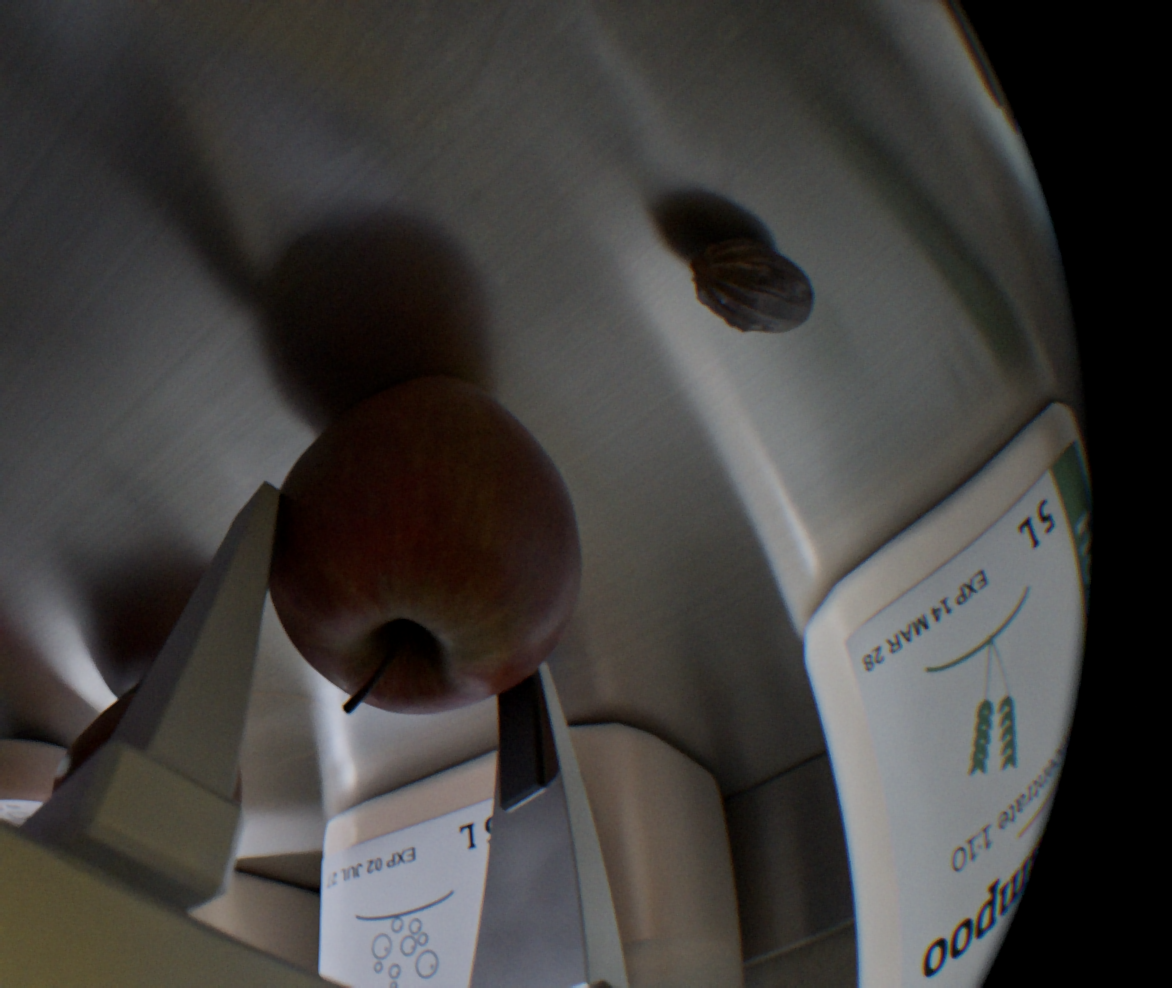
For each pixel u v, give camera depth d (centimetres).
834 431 13.5
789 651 20.2
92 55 11.8
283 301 14.8
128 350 16.4
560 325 13.8
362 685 14.0
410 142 11.8
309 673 24.9
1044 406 9.0
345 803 33.0
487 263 13.2
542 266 12.9
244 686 10.0
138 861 7.4
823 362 12.3
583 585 19.5
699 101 9.5
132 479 19.4
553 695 13.3
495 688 12.6
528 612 11.6
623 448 15.7
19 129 13.0
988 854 7.6
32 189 13.9
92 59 11.8
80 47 11.7
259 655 24.5
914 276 9.7
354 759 29.4
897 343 11.1
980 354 9.9
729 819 28.9
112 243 14.5
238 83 11.7
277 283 14.6
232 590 11.4
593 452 16.0
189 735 9.1
